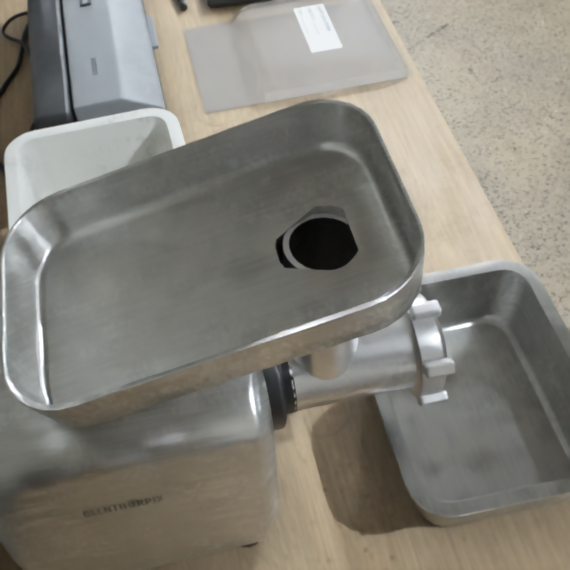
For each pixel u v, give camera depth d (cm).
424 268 96.5
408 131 111.5
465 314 90.2
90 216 64.4
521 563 74.4
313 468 81.6
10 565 77.6
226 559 76.5
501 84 253.3
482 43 266.7
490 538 76.0
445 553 75.4
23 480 57.9
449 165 106.9
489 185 226.8
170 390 52.1
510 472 79.6
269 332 54.7
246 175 63.4
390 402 77.2
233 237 60.5
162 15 132.8
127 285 60.7
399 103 115.2
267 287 56.9
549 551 74.9
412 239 53.4
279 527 78.1
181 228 62.5
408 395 85.7
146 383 50.4
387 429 75.5
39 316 60.8
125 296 60.2
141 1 124.5
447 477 79.8
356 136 60.6
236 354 49.9
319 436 83.8
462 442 82.0
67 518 62.6
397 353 66.7
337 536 77.1
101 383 56.2
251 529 70.7
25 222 62.4
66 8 119.8
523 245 212.6
